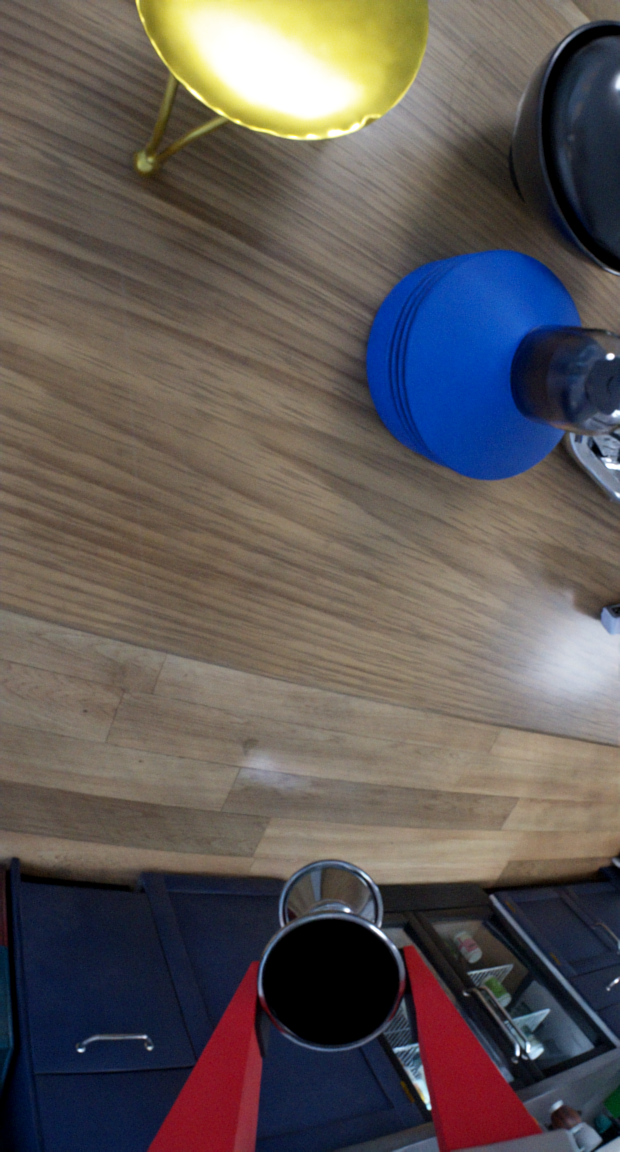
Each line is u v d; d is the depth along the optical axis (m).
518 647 0.406
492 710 0.418
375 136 0.251
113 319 0.237
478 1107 0.118
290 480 0.296
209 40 0.160
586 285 0.329
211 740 1.598
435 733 1.946
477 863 2.343
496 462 0.280
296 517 0.305
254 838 1.785
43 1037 1.021
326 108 0.182
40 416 0.238
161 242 0.234
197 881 1.695
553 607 0.408
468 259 0.245
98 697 1.420
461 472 0.282
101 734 1.456
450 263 0.256
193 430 0.268
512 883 2.532
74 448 0.249
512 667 0.411
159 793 1.587
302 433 0.291
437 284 0.244
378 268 0.276
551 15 0.259
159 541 0.279
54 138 0.201
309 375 0.282
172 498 0.275
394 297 0.272
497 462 0.281
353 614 0.339
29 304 0.221
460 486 0.340
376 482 0.317
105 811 1.535
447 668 0.384
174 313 0.247
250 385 0.272
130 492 0.266
